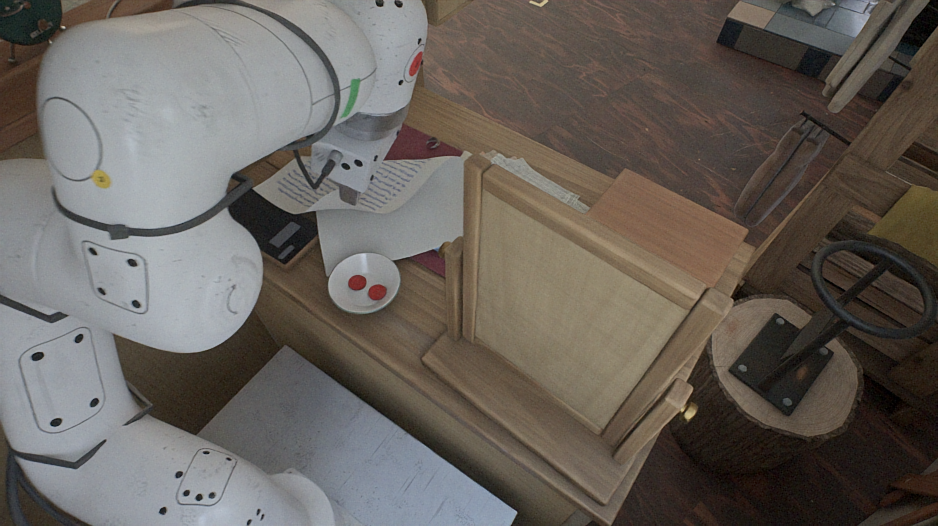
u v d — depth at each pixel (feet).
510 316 1.476
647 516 4.104
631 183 2.057
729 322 3.973
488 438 1.706
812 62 7.207
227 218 0.872
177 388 3.505
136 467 1.173
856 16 7.490
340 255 2.075
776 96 7.092
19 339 1.019
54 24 2.099
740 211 4.293
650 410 1.306
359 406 2.213
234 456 1.285
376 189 2.107
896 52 6.995
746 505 4.156
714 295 0.931
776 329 3.898
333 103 1.017
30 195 0.853
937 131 5.799
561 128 6.684
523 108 6.901
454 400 1.769
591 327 1.237
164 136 0.683
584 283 1.138
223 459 1.240
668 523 4.077
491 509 1.989
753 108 6.944
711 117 6.832
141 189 0.697
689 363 1.854
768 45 7.394
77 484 1.168
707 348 3.847
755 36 7.416
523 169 2.341
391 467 2.073
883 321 4.412
